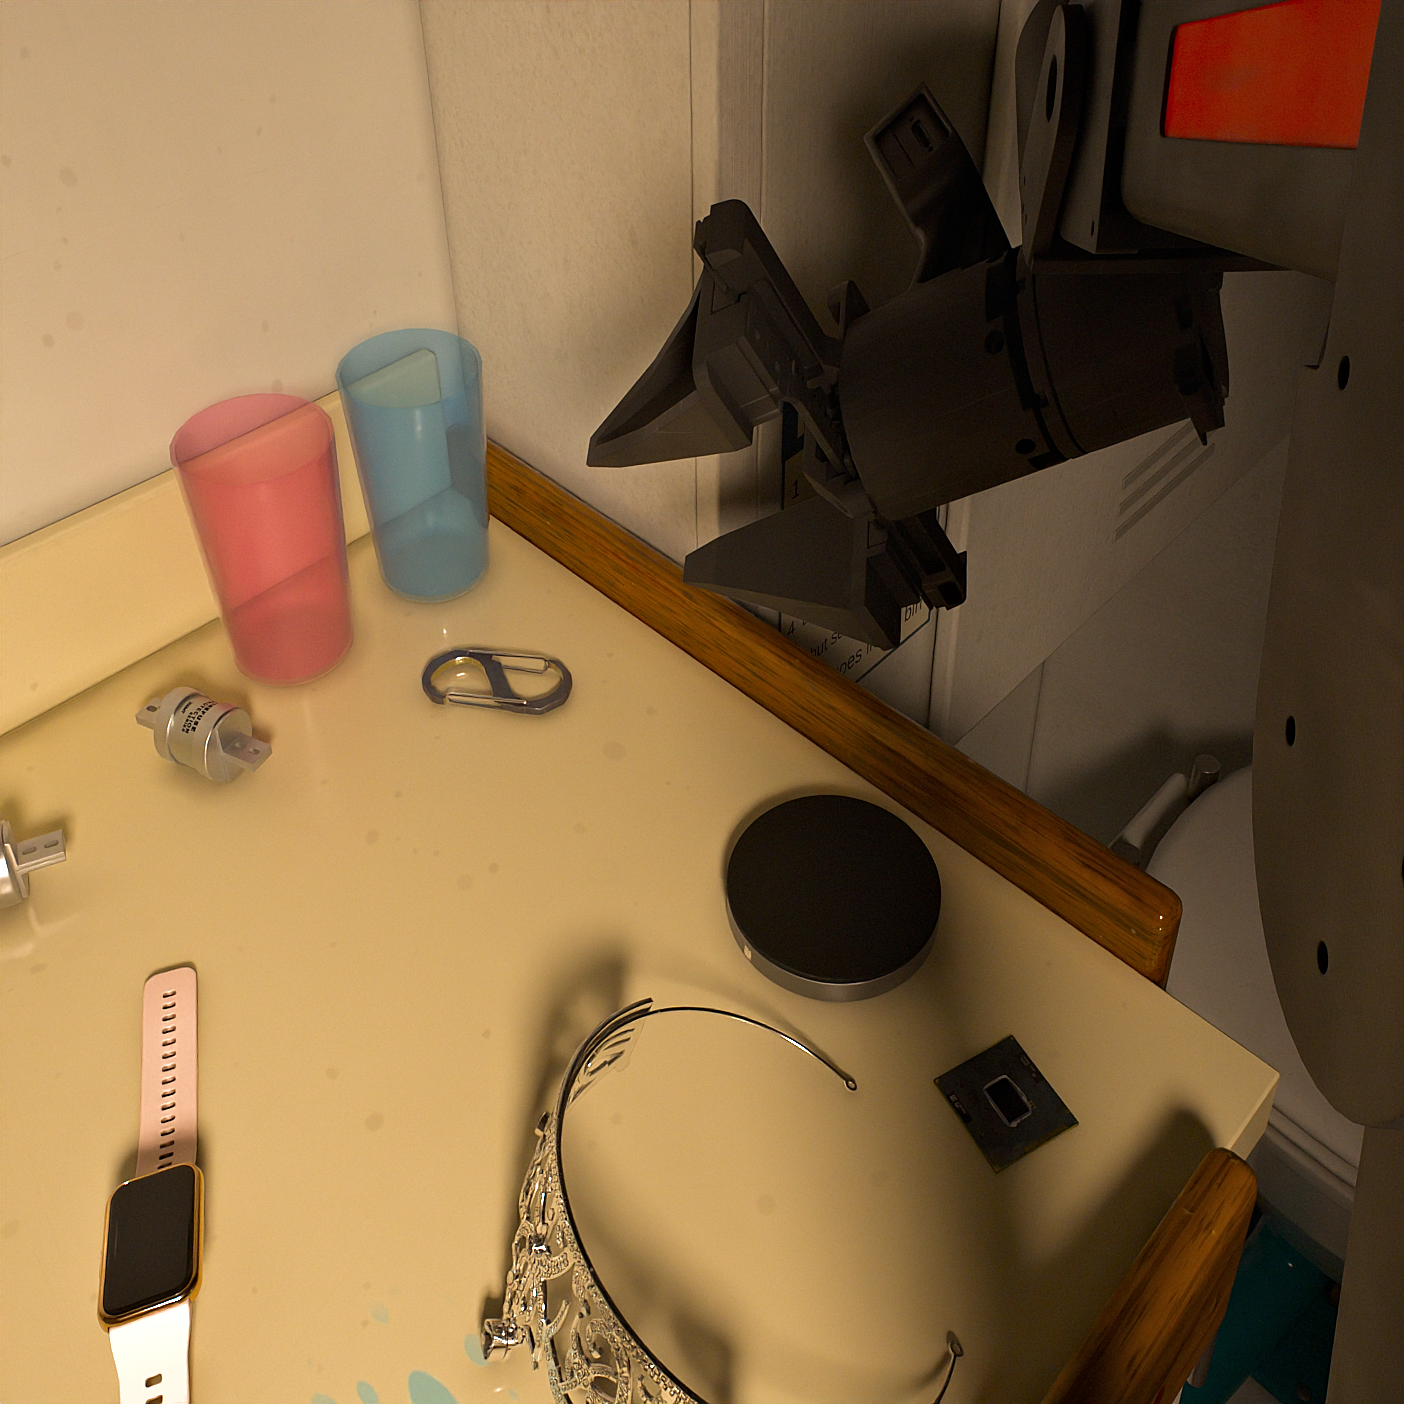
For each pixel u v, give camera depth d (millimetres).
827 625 517
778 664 667
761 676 678
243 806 642
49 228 625
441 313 789
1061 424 425
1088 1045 548
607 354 710
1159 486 1053
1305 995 165
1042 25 449
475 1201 504
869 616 501
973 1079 535
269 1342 473
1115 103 330
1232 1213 470
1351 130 205
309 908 599
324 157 705
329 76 693
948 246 480
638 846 621
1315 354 1191
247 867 616
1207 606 1413
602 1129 523
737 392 435
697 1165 512
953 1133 521
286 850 623
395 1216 501
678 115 613
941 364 432
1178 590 1429
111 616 692
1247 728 1435
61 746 671
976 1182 507
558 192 691
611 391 719
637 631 727
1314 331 1169
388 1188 509
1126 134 330
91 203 633
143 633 707
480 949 582
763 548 529
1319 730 162
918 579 523
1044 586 968
